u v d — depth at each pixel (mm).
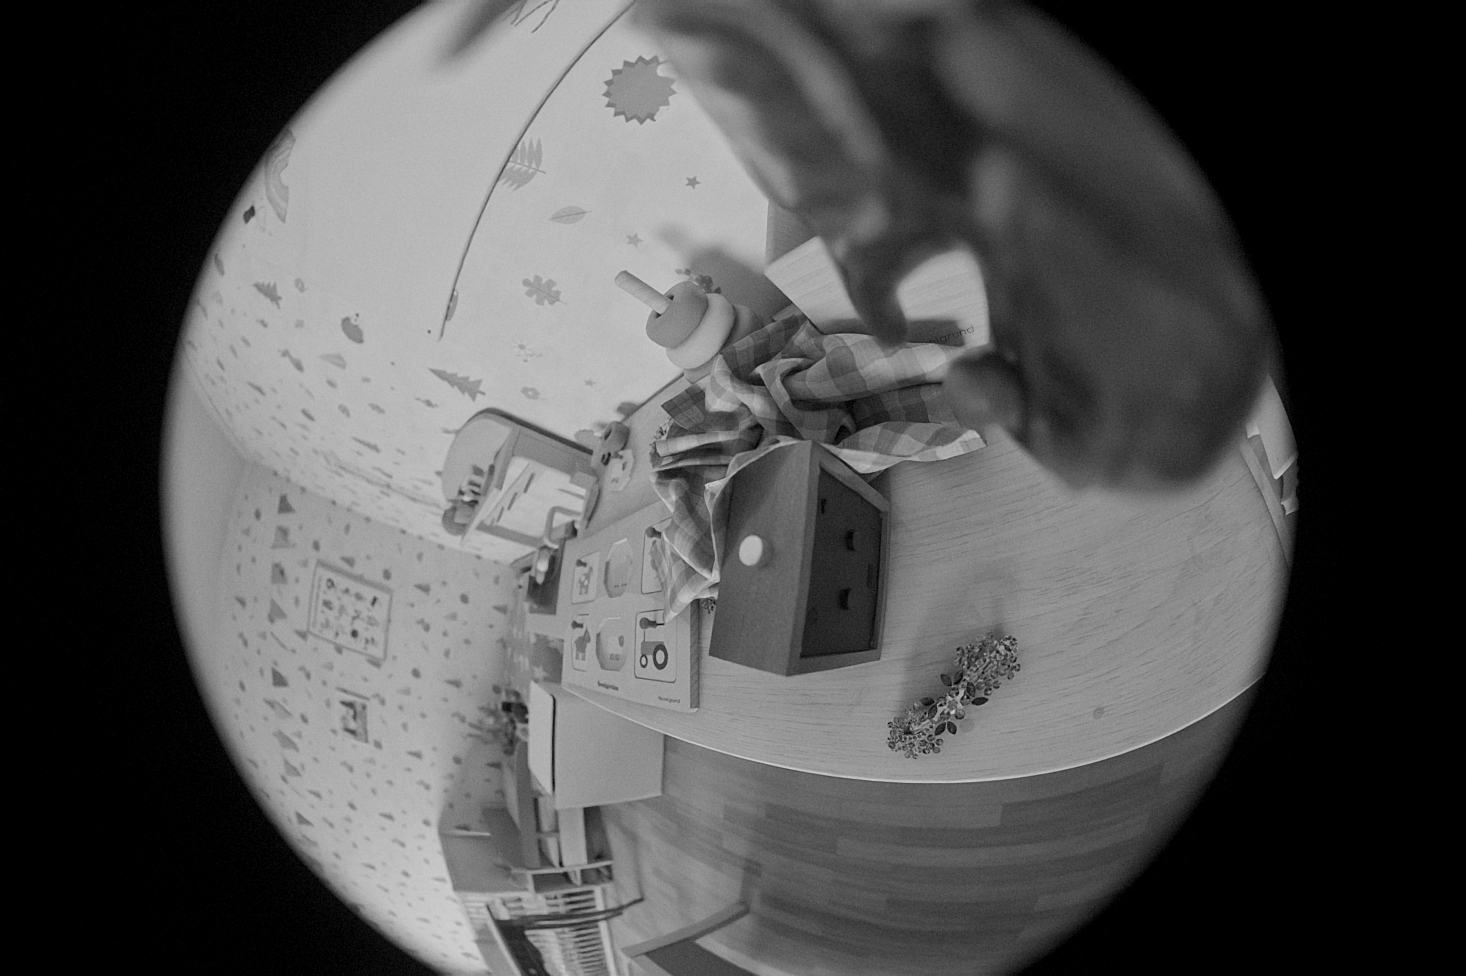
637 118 186
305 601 870
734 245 318
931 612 177
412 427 601
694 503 297
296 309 225
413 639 1367
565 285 353
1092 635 103
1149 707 56
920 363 177
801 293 193
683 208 278
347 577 1141
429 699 1297
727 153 224
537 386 519
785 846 656
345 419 539
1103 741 70
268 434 522
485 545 1575
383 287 272
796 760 195
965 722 136
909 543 202
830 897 476
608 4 67
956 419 179
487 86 109
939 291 168
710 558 250
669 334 277
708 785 925
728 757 927
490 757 1407
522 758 1044
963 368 52
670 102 174
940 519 192
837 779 681
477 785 1246
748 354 282
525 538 1184
